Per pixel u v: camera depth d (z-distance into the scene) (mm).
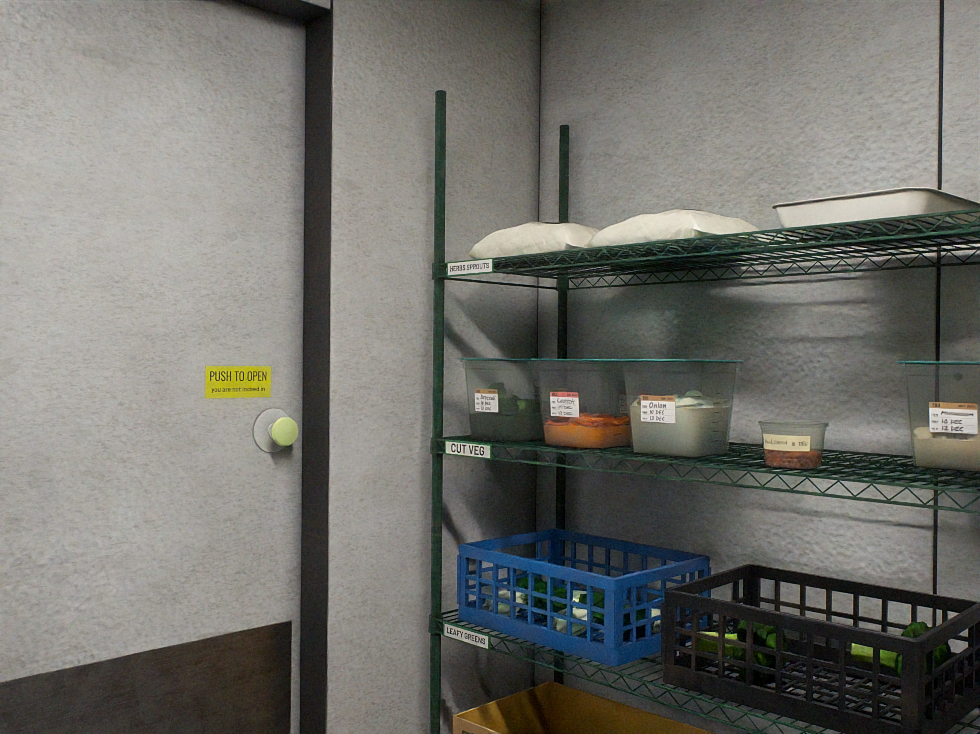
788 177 2067
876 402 1928
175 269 1979
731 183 2167
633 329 2362
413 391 2291
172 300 1975
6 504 1752
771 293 2095
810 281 2030
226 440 2065
